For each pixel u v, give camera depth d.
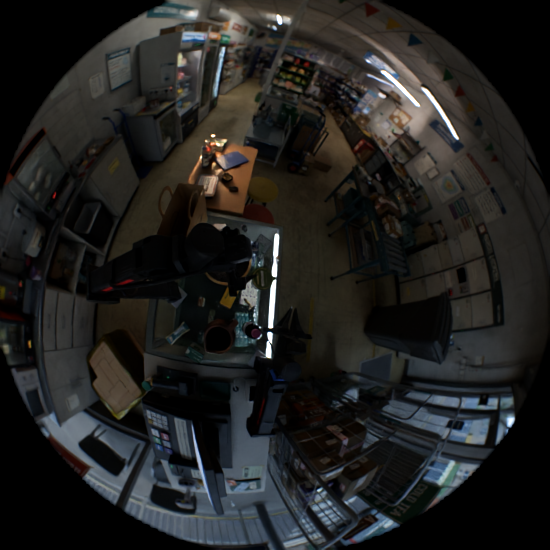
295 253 1.940
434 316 1.015
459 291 1.198
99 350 0.634
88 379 0.556
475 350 0.828
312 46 2.247
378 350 1.982
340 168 2.942
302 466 0.401
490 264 0.712
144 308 1.238
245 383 0.618
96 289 0.197
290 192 2.206
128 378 0.678
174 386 0.444
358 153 3.407
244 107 2.750
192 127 1.907
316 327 1.767
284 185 2.213
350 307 1.998
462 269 1.182
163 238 0.231
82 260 0.810
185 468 0.227
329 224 2.216
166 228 0.518
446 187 1.587
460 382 0.853
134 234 1.365
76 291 0.790
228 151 0.955
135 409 0.827
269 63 3.402
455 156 1.169
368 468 0.304
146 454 0.397
